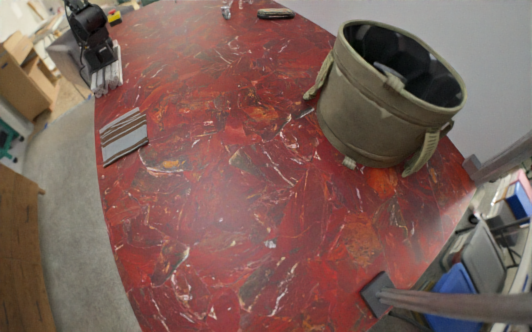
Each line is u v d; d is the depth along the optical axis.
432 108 0.204
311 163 0.378
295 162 0.378
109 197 0.338
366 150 0.335
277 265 0.293
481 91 0.282
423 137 0.258
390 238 0.308
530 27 0.111
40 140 1.399
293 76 0.497
